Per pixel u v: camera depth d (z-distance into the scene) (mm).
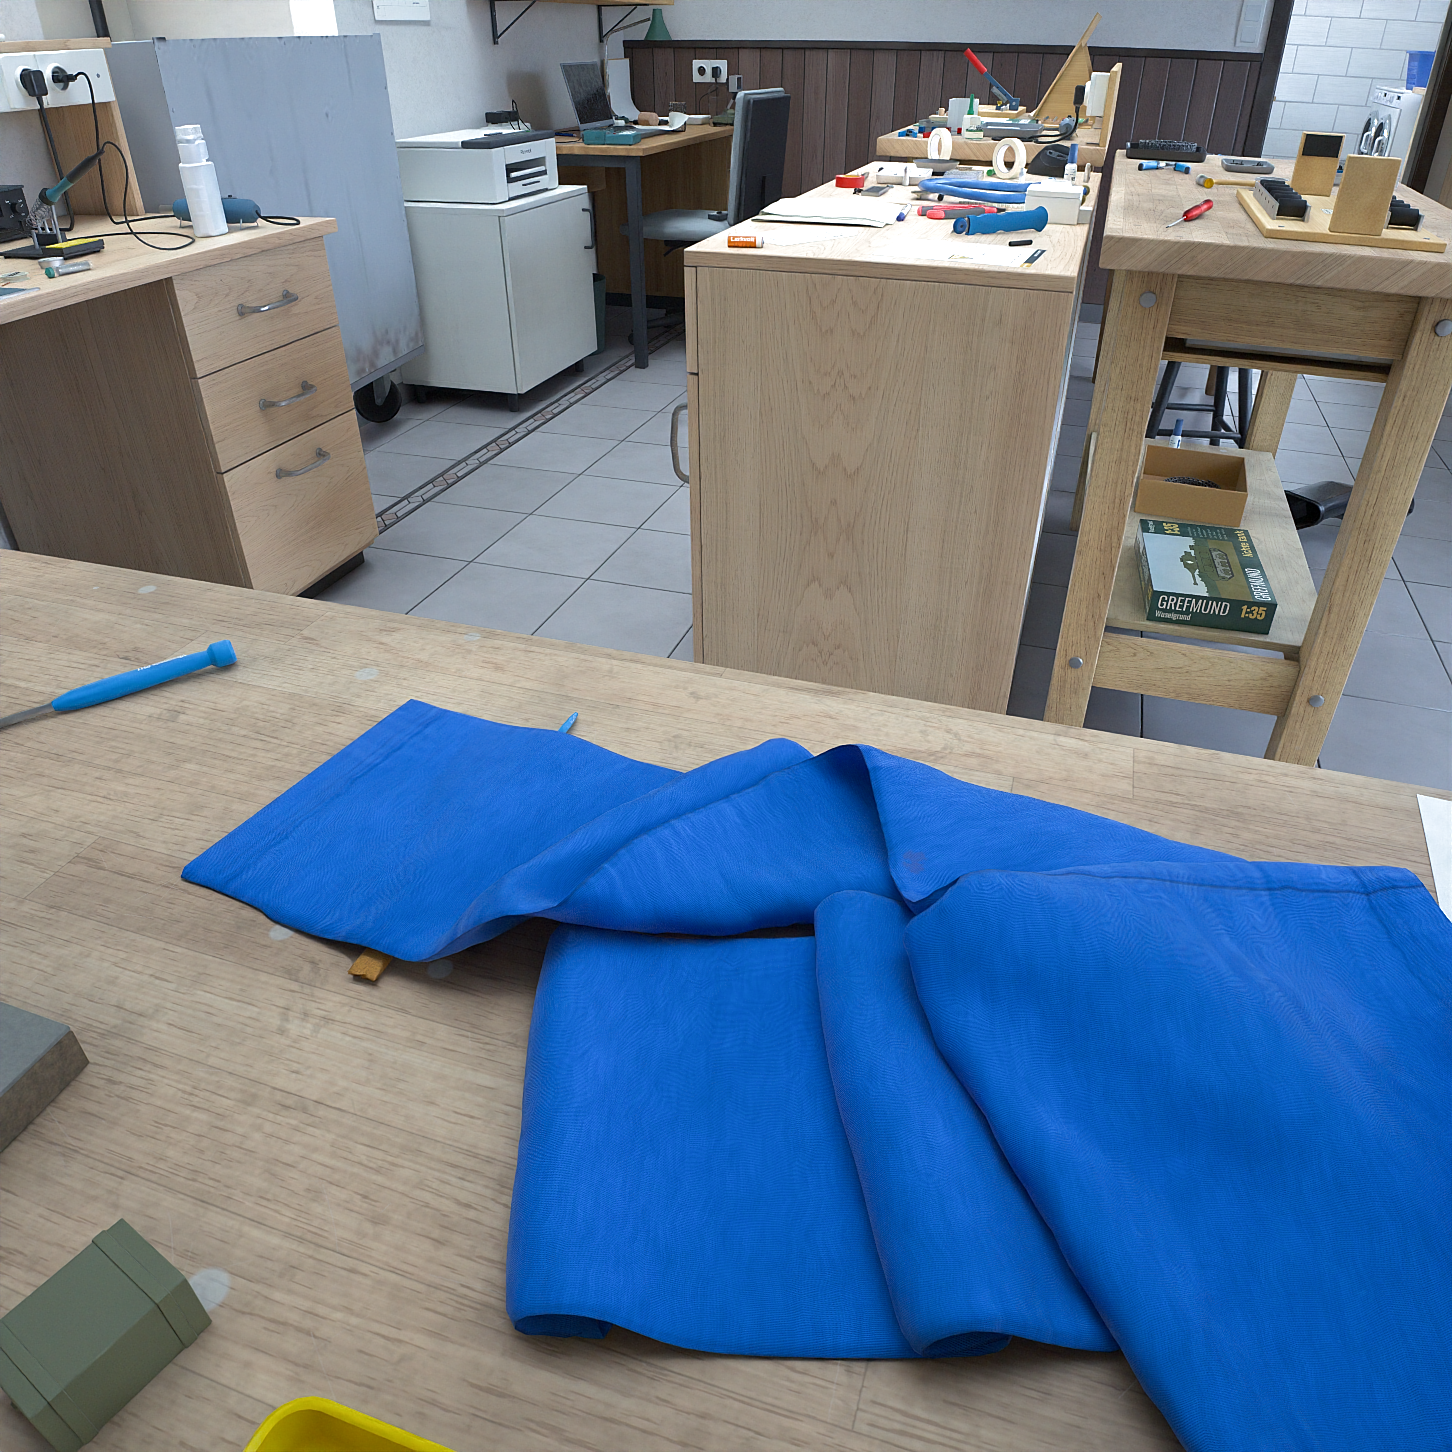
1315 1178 292
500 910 360
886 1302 281
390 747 498
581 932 382
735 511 1616
